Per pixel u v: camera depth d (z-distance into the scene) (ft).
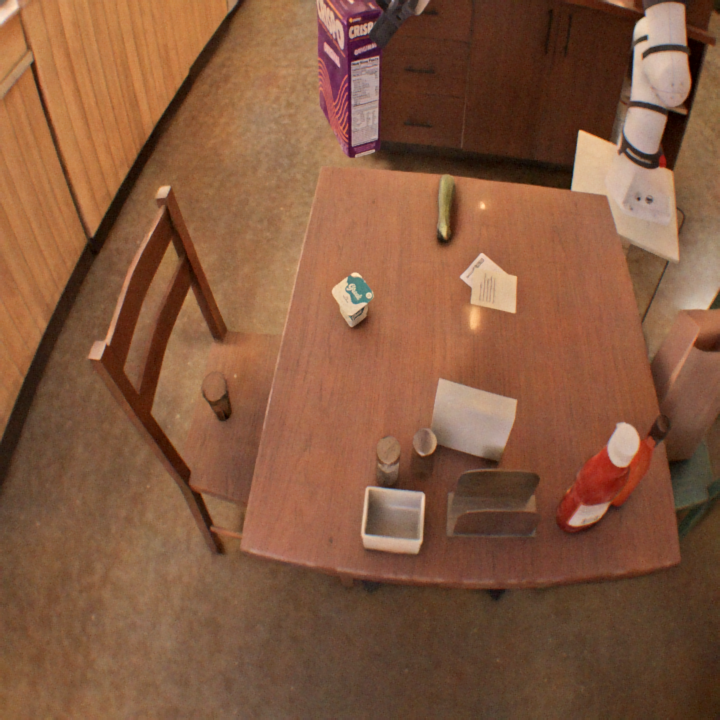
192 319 6.195
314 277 3.254
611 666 3.509
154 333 3.159
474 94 7.130
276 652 3.833
